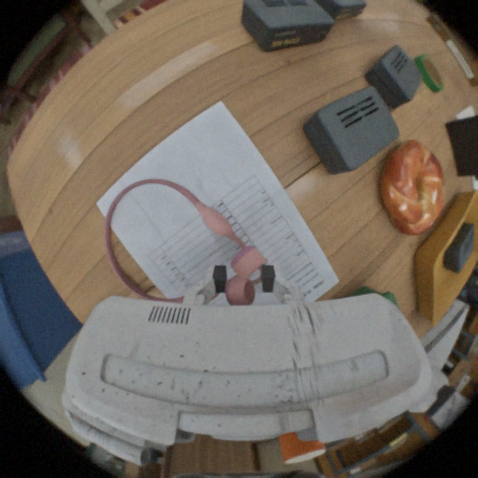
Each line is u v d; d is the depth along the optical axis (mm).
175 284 165
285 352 69
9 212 677
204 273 167
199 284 117
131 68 127
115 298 89
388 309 82
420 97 166
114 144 139
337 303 92
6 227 509
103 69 121
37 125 115
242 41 136
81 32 443
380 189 170
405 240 192
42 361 253
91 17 501
